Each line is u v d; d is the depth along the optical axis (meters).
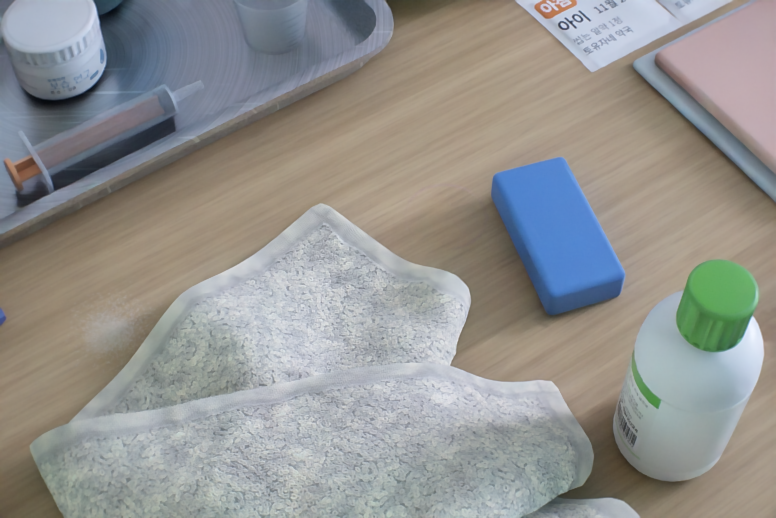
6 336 0.520
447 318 0.504
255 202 0.563
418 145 0.582
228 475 0.433
